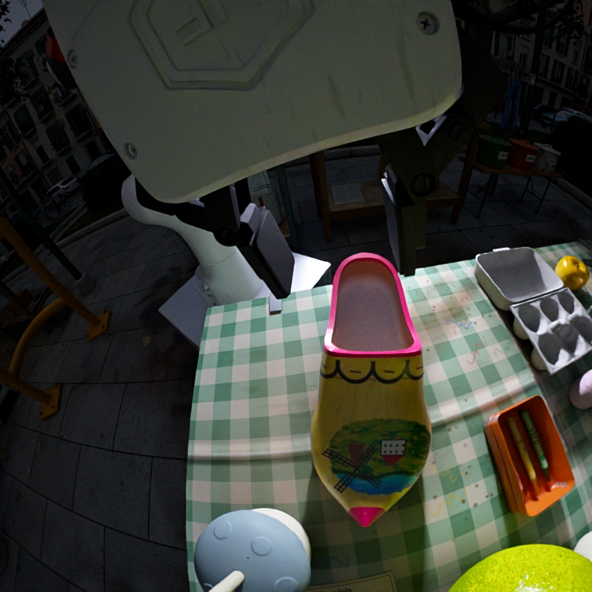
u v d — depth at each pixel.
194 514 0.169
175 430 0.877
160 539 0.542
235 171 0.055
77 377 1.113
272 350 0.297
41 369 1.188
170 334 1.260
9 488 0.510
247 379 0.274
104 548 0.461
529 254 0.306
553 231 1.387
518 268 0.318
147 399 0.990
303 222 1.834
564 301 0.239
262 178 1.102
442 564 0.109
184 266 1.699
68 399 1.003
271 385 0.265
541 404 0.162
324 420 0.177
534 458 0.146
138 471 0.742
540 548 0.061
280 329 0.317
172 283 1.582
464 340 0.260
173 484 0.712
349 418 0.170
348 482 0.142
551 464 0.131
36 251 3.347
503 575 0.057
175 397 0.989
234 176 0.057
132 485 0.694
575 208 1.604
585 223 1.411
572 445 0.135
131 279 1.734
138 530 0.555
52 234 3.831
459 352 0.252
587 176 1.761
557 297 0.232
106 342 1.289
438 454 0.184
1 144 3.808
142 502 0.645
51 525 0.456
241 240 0.099
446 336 0.269
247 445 0.220
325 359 0.198
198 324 0.562
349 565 0.128
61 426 0.872
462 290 0.312
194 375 1.061
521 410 0.179
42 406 0.927
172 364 1.118
